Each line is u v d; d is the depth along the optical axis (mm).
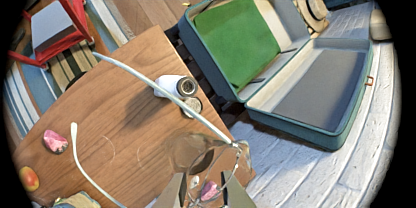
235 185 113
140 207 343
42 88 852
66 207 184
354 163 269
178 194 109
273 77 656
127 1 1060
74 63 946
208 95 762
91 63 992
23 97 778
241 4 667
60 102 283
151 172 354
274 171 437
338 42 631
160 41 356
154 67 354
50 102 882
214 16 637
